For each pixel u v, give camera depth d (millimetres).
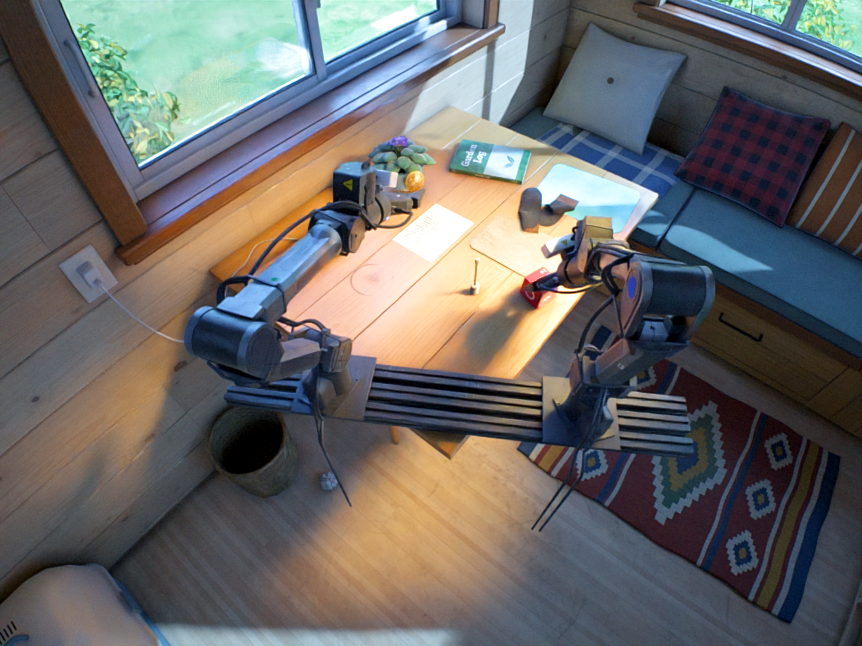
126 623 1142
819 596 1343
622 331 584
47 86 685
